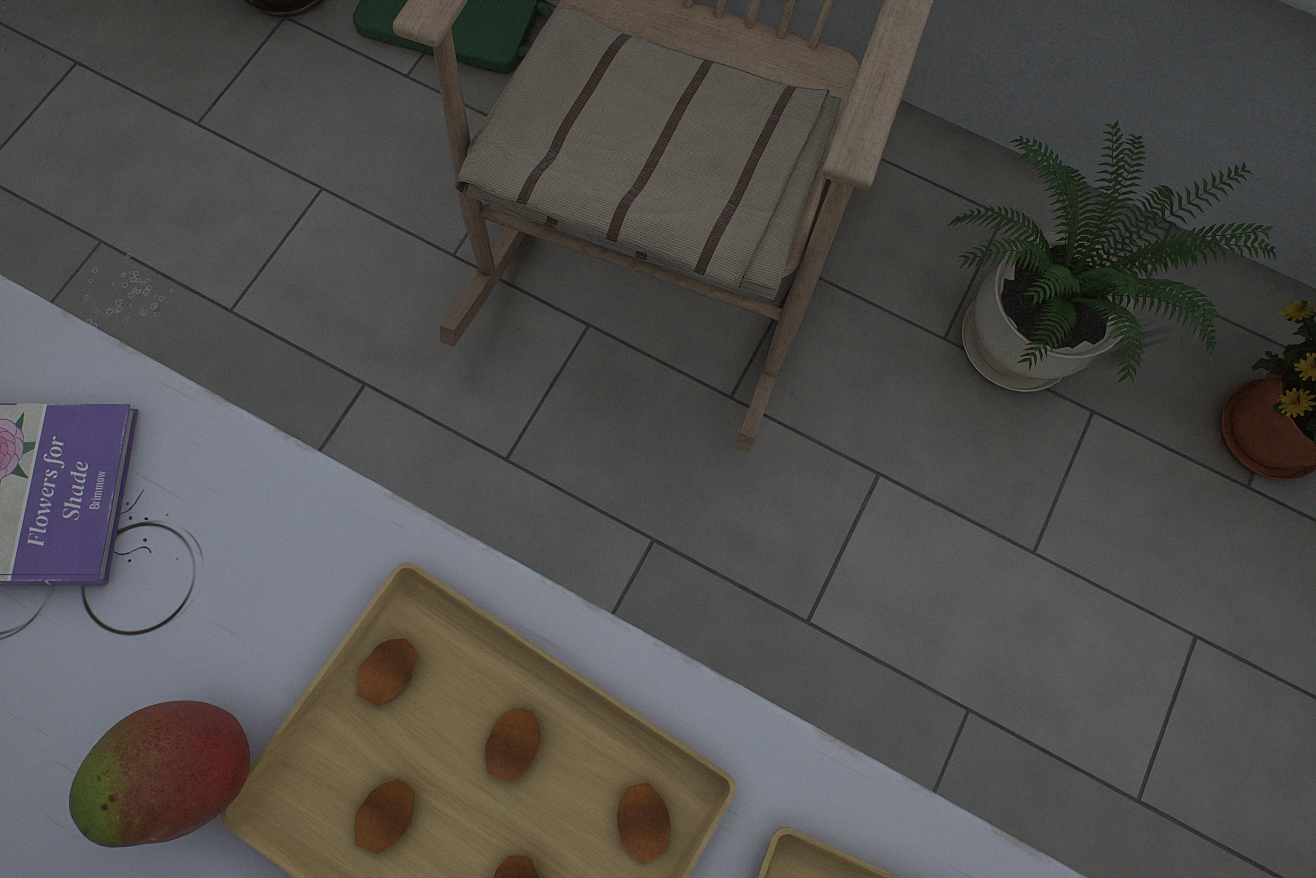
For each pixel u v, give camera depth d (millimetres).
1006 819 1453
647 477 1605
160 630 811
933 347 1691
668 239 1223
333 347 1663
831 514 1593
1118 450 1640
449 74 1177
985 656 1528
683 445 1624
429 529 844
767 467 1616
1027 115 1725
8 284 907
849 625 1538
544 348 1673
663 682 808
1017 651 1531
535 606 825
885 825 778
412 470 1599
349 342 1667
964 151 1818
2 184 1746
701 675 811
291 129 1797
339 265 1712
